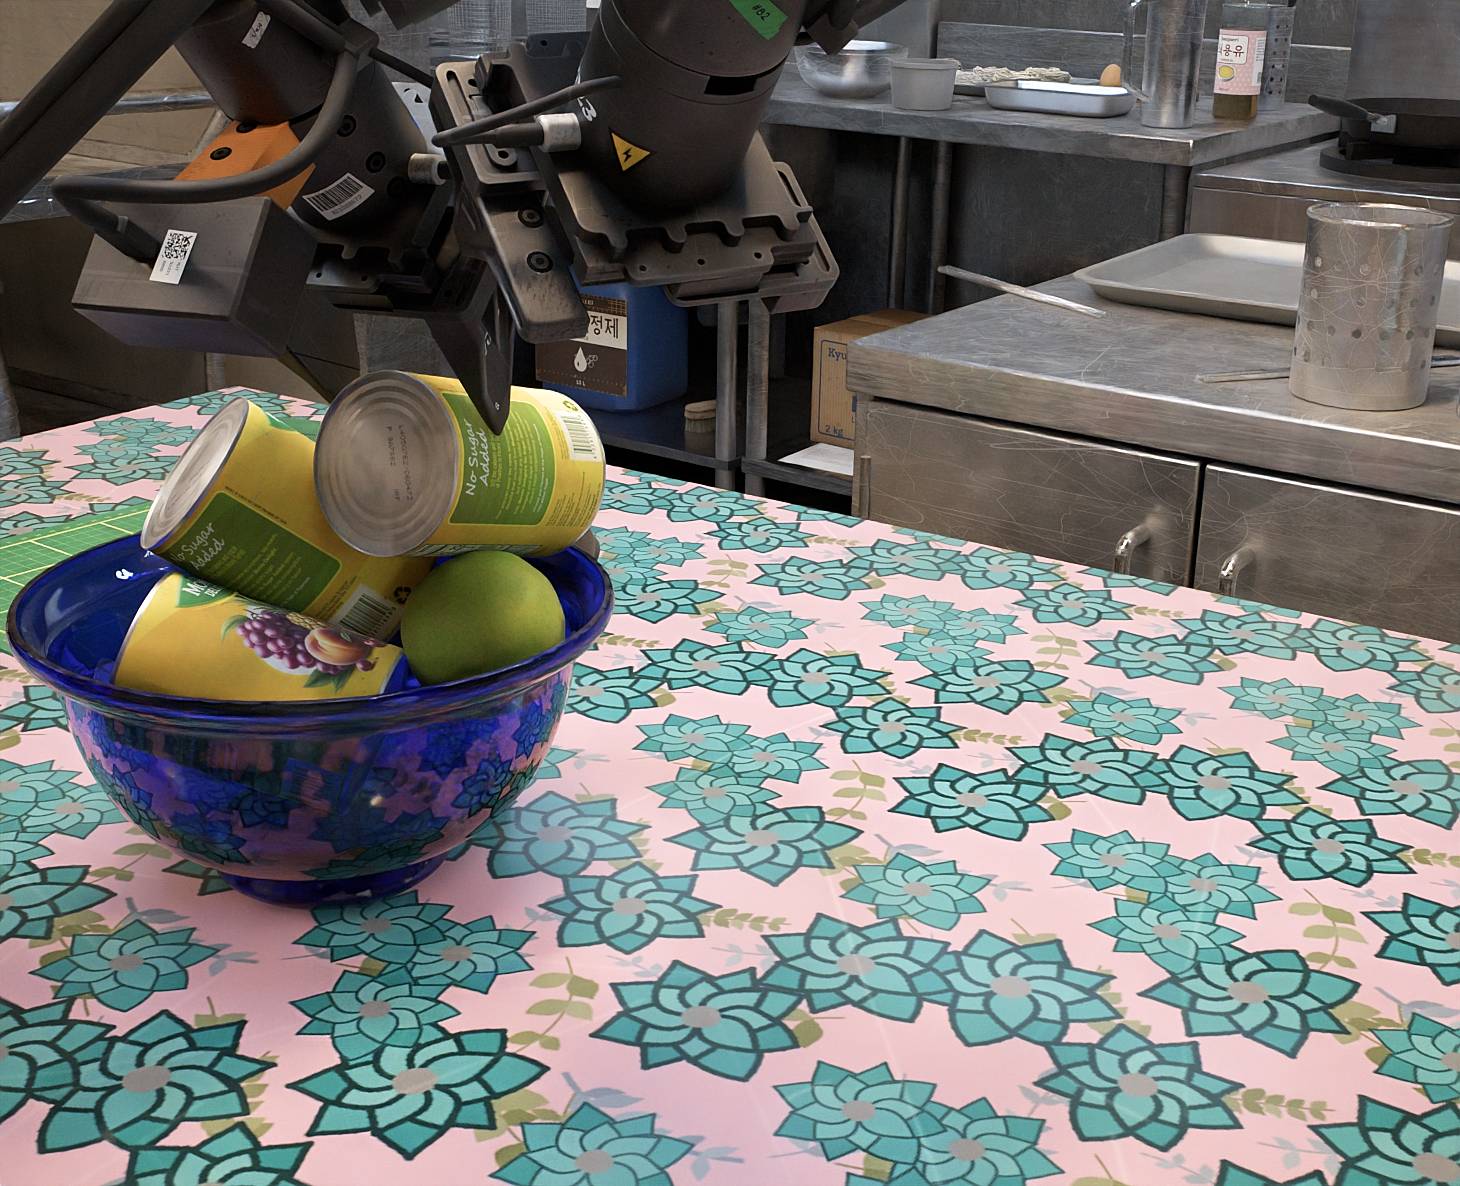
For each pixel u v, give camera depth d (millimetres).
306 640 793
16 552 1207
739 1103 685
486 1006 739
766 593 1186
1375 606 1341
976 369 1467
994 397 1464
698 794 918
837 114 3262
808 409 4006
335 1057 705
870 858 862
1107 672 1081
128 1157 648
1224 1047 729
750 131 591
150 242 650
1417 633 1330
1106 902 831
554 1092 688
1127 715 1024
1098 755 975
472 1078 695
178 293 645
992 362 1472
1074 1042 728
